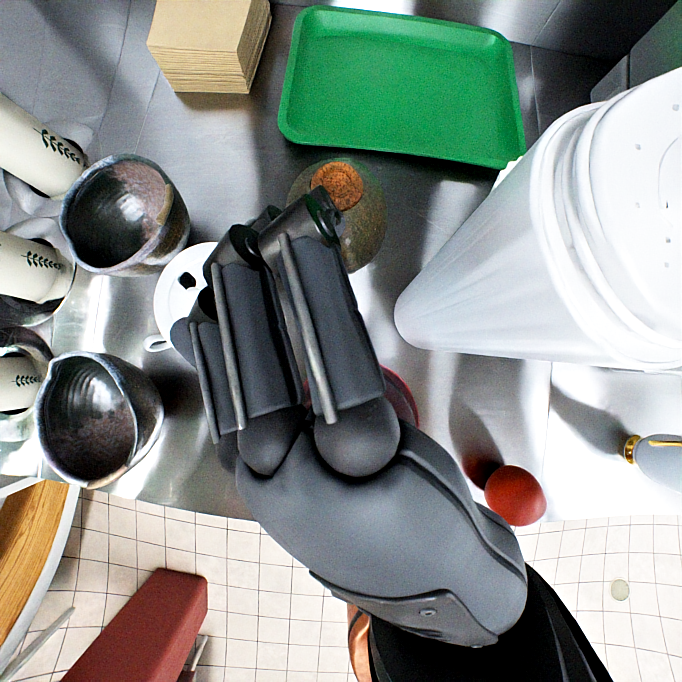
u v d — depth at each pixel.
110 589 0.988
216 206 0.239
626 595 1.124
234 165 0.243
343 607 1.049
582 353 0.061
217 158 0.243
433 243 0.248
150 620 0.774
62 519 0.801
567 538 1.132
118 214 0.199
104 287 0.226
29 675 0.949
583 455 0.240
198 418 0.223
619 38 0.266
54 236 0.224
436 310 0.129
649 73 0.213
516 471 0.203
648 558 1.146
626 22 0.255
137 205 0.205
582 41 0.269
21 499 0.773
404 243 0.246
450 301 0.110
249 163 0.244
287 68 0.234
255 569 1.043
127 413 0.204
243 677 0.990
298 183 0.185
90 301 0.224
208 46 0.202
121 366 0.164
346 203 0.171
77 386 0.179
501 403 0.239
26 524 0.767
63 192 0.233
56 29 0.245
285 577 1.048
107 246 0.196
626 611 1.117
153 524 1.031
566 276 0.053
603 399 0.246
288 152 0.247
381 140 0.251
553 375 0.245
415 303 0.161
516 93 0.248
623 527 1.153
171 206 0.168
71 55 0.243
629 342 0.053
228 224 0.238
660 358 0.053
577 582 1.116
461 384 0.238
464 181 0.255
